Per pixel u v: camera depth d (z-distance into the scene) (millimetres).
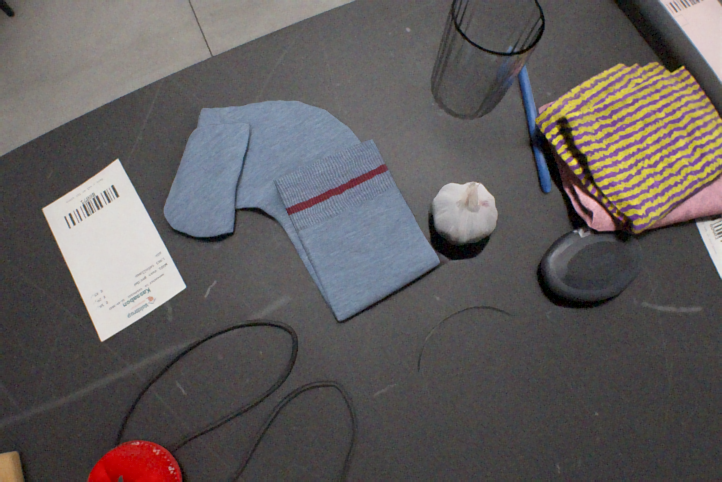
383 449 314
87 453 309
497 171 363
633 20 396
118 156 362
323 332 332
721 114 356
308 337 331
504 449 315
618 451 314
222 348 329
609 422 319
